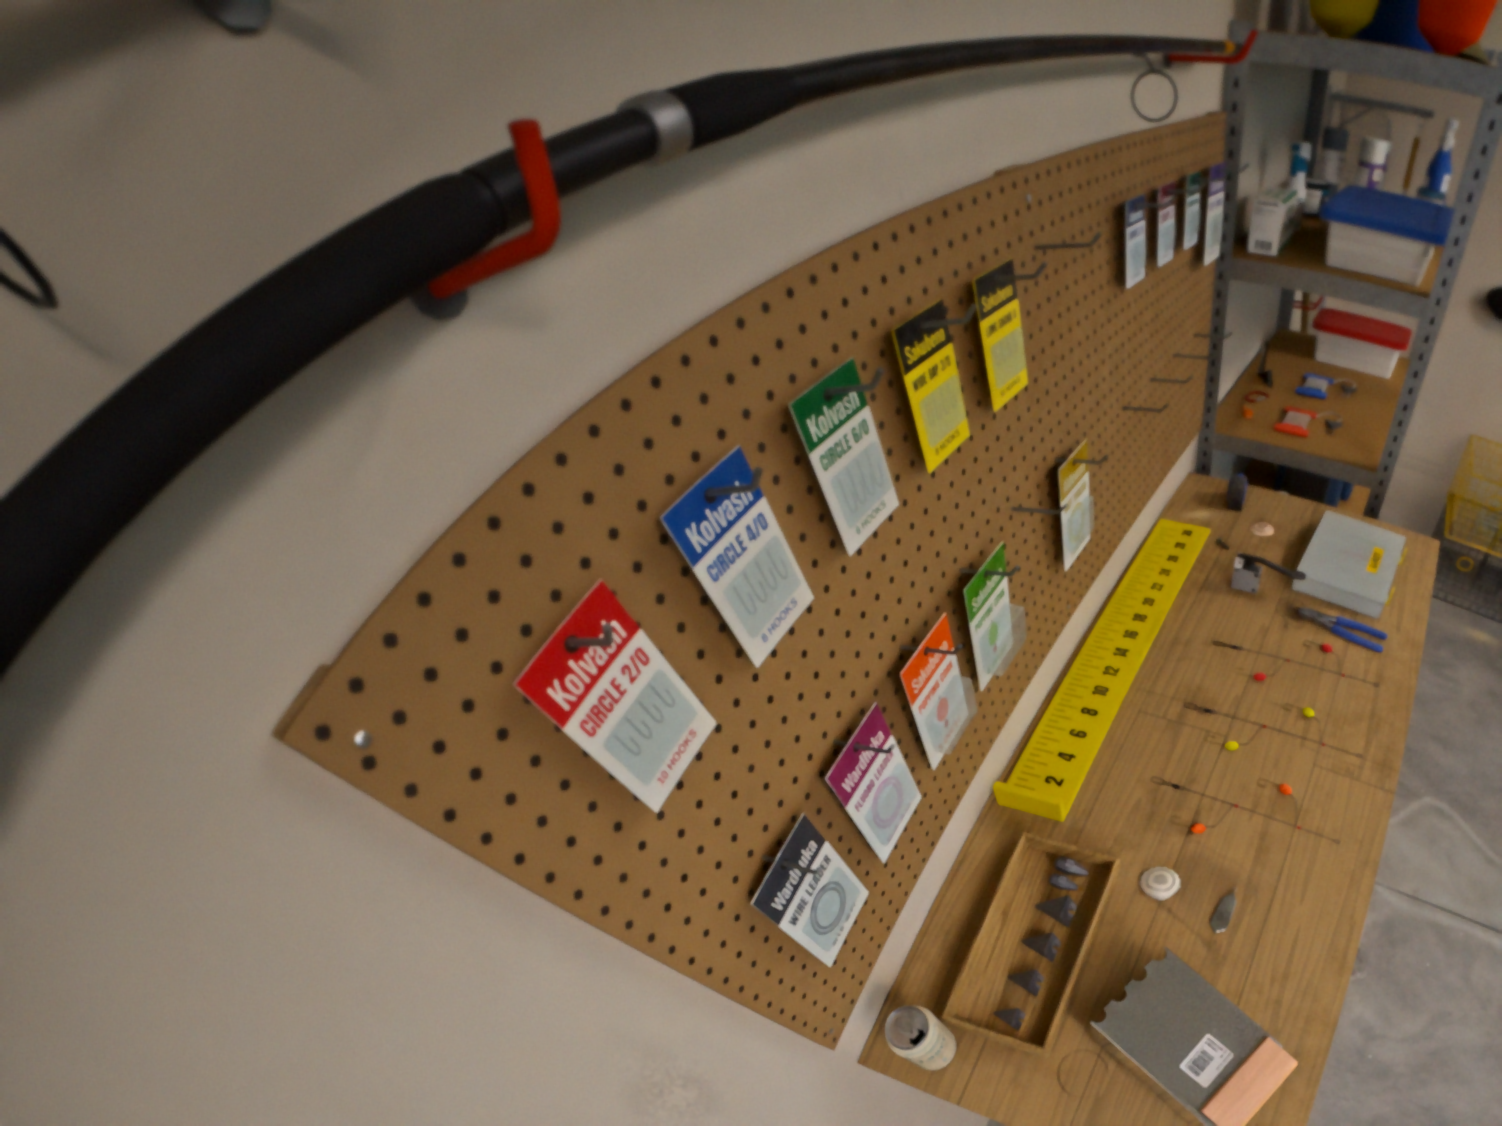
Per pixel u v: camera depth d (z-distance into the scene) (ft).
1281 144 2.446
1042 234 1.292
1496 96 1.260
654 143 0.383
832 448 1.109
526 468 0.620
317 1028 0.675
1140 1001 2.612
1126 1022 2.590
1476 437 5.879
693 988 1.648
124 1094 0.391
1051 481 2.187
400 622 0.566
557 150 0.310
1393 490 7.246
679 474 0.875
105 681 0.278
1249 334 3.822
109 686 0.284
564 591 0.796
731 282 0.753
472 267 0.357
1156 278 2.020
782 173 0.663
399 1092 0.854
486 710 0.761
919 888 2.837
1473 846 6.292
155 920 0.404
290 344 0.236
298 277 0.208
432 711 0.673
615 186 0.472
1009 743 3.155
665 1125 1.691
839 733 1.743
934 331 1.147
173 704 0.357
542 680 0.791
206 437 0.222
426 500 0.548
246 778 0.475
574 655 0.827
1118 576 3.613
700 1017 1.716
